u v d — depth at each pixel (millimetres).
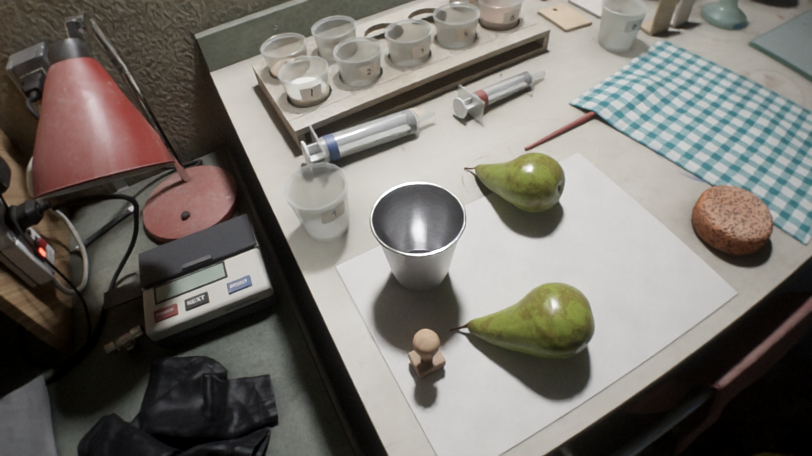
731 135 483
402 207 400
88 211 753
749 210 385
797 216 403
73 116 397
